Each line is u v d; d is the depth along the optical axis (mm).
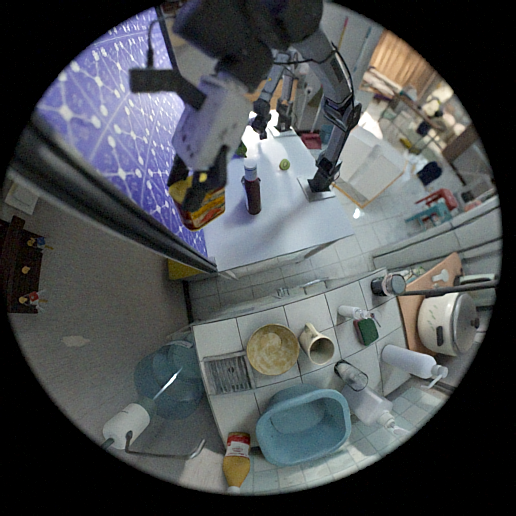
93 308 374
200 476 181
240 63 105
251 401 355
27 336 136
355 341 405
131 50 149
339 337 414
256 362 365
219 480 171
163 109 345
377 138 1030
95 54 74
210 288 1258
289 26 75
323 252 1344
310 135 1780
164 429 382
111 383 315
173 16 57
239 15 60
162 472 172
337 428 245
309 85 1231
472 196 1603
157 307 765
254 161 403
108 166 134
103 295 435
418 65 1403
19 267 158
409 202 1540
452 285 431
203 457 258
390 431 187
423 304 398
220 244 574
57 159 53
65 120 68
